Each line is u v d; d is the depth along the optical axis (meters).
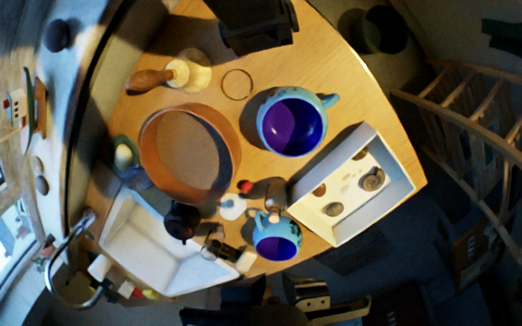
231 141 0.325
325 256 1.750
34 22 0.127
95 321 1.018
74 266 0.940
